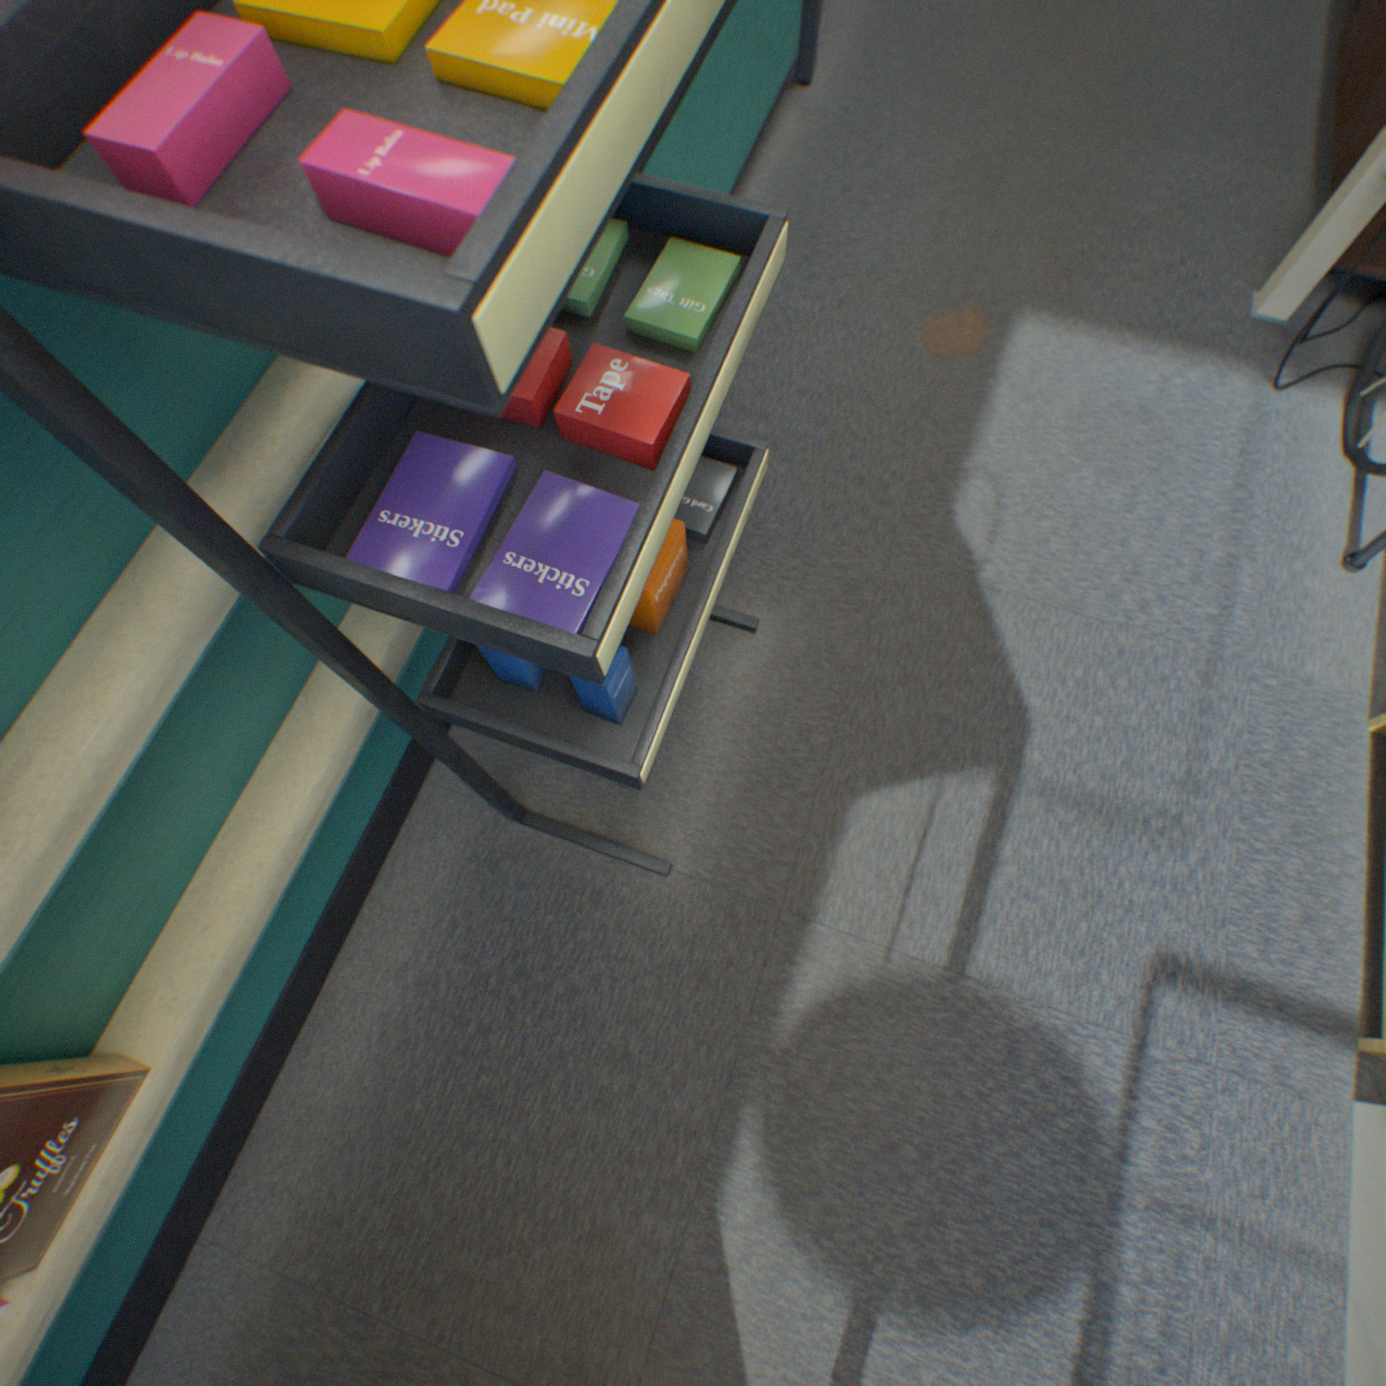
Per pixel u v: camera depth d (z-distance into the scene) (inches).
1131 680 47.97
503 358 9.72
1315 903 42.98
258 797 30.87
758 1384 35.18
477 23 12.28
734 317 21.13
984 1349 35.63
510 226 9.11
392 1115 39.22
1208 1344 35.68
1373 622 49.42
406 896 43.23
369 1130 38.98
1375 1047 39.21
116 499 22.08
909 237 62.34
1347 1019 40.78
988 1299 36.33
